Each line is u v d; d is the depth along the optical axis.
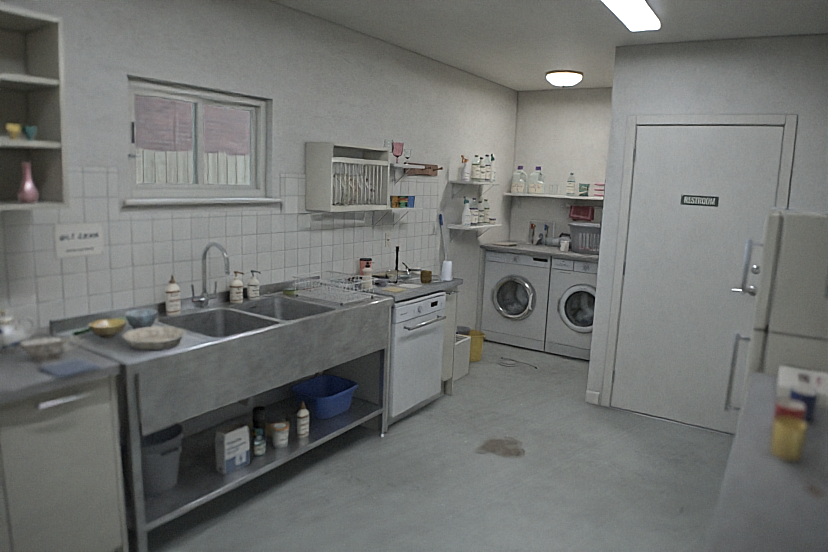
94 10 2.413
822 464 1.469
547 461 3.374
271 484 2.995
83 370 1.950
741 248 3.653
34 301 2.355
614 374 4.208
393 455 3.382
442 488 3.033
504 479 3.149
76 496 2.015
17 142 1.959
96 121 2.489
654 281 3.980
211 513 2.702
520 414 4.064
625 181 4.000
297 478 3.070
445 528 2.674
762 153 3.525
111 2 2.469
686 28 3.390
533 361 5.309
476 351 5.215
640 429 3.866
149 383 2.185
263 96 3.262
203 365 2.390
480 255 5.786
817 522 1.198
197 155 3.029
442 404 4.198
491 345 5.786
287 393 3.719
